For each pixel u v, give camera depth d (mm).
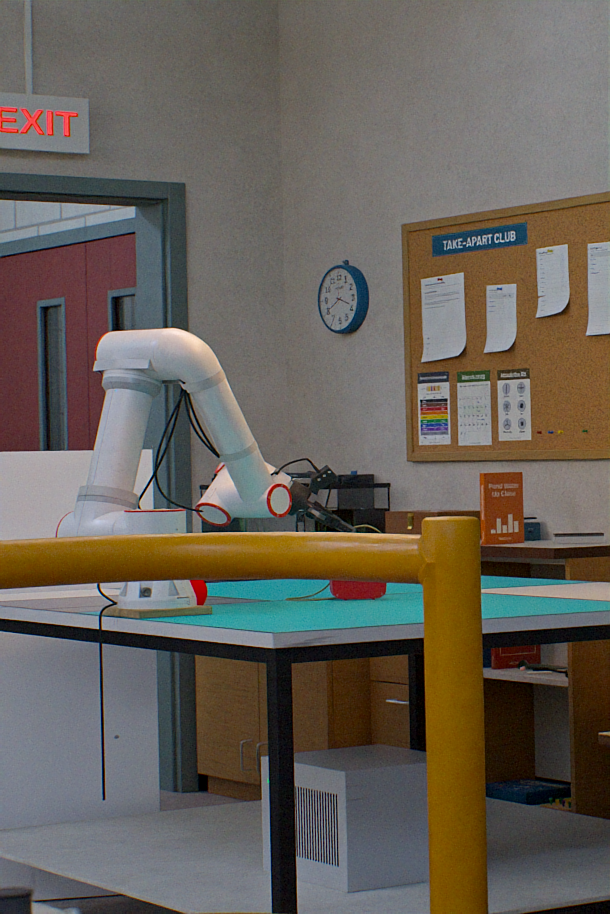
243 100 7516
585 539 6183
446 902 3252
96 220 8647
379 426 7151
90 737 5589
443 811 3253
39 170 7103
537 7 6497
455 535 3252
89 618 4592
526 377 6530
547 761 6481
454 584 3251
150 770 5631
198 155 7417
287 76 7560
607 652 6021
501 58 6633
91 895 5581
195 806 7021
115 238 8528
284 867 4041
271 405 7546
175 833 5254
